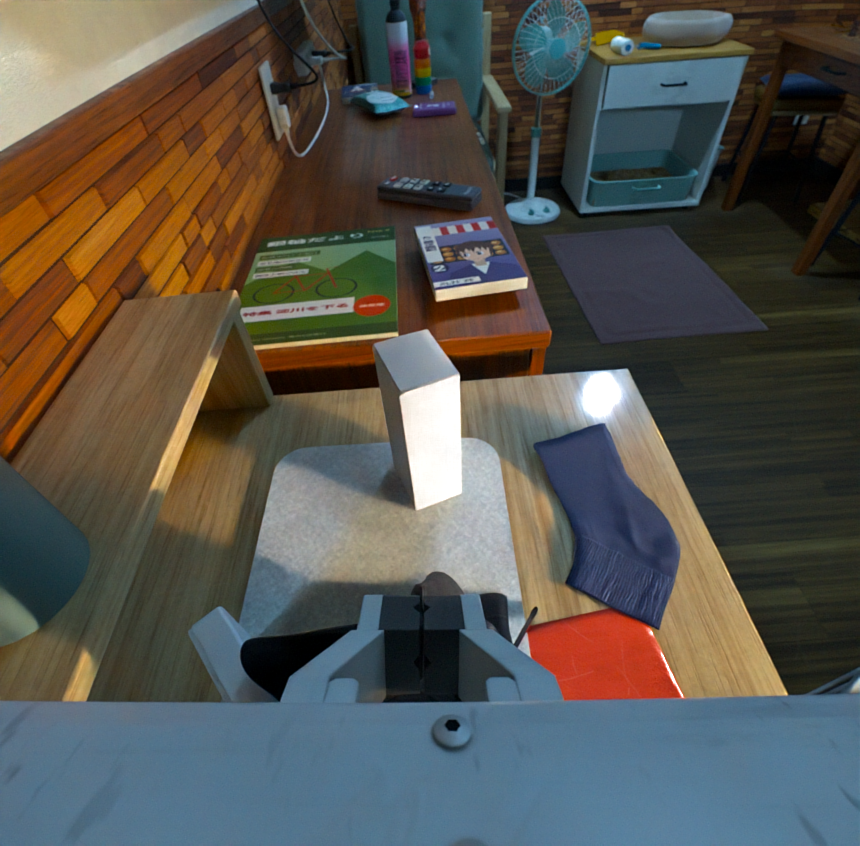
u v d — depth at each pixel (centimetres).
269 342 55.6
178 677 32.6
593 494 40.2
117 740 6.8
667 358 161.7
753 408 143.8
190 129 58.9
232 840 5.5
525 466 43.0
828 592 105.2
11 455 30.4
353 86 137.3
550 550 37.3
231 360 45.8
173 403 32.4
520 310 57.6
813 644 98.2
